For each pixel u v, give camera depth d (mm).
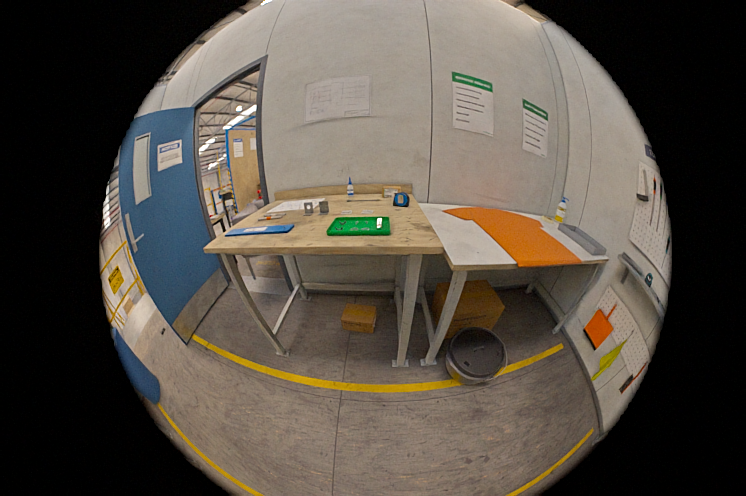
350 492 246
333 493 221
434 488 259
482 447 432
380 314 1347
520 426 460
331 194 1070
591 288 704
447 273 1416
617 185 356
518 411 557
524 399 612
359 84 727
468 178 1030
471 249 599
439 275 1426
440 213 944
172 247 720
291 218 709
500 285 1505
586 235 747
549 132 756
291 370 878
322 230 583
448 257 563
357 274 1417
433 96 766
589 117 369
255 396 649
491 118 799
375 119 857
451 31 439
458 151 944
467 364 747
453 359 799
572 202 900
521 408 566
